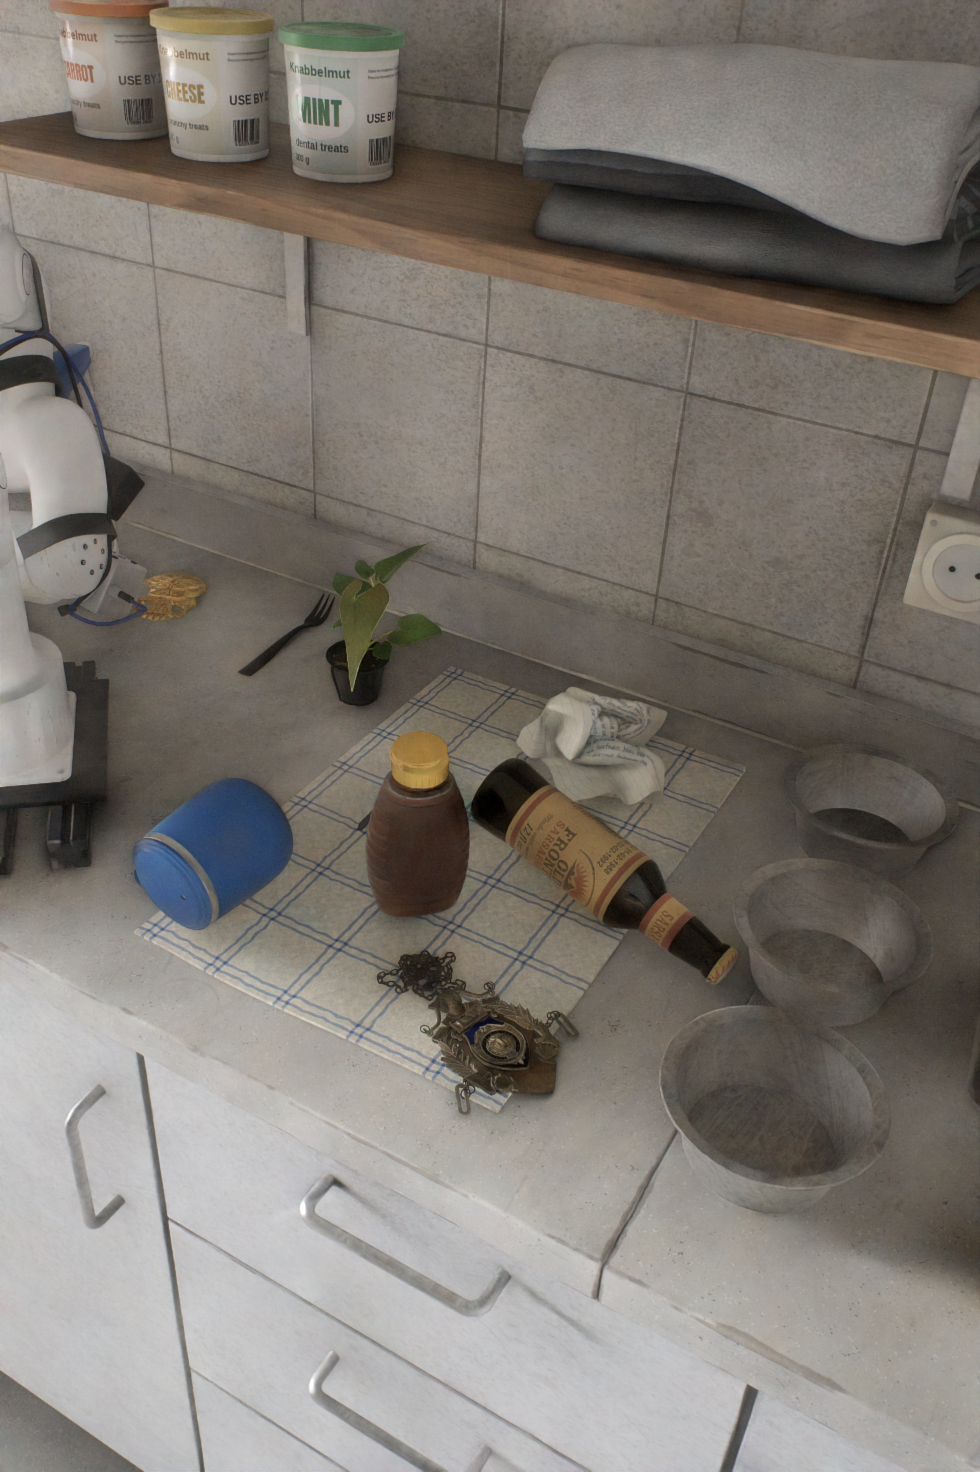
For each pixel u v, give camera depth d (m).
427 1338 0.933
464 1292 0.876
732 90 0.761
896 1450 0.691
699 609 1.201
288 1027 0.883
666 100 0.778
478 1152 0.807
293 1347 1.053
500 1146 0.811
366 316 1.230
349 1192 0.889
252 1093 0.851
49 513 1.086
